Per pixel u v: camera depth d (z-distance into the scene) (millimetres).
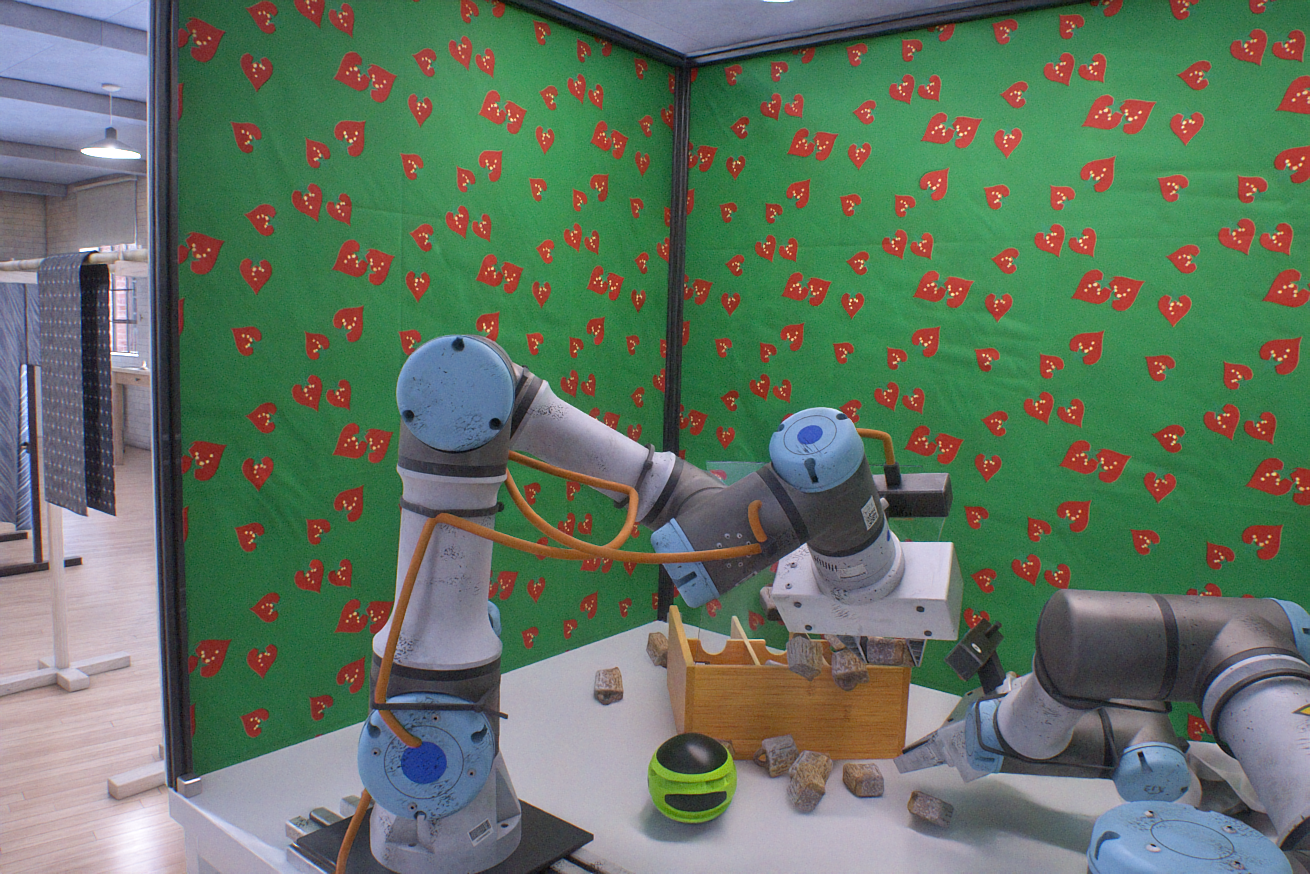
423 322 1161
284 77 987
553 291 1332
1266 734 544
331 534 1086
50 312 2786
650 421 1530
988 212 1219
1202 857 421
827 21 4450
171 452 917
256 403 999
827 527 658
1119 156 1114
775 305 1431
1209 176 1055
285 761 1027
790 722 1071
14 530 5733
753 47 1407
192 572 960
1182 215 1075
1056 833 921
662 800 901
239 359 980
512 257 1266
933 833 920
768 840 901
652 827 920
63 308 2719
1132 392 1123
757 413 1463
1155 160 1089
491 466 629
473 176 1201
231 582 994
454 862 741
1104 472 1150
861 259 1337
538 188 1291
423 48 1121
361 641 1131
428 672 619
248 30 951
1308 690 562
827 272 1372
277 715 1050
